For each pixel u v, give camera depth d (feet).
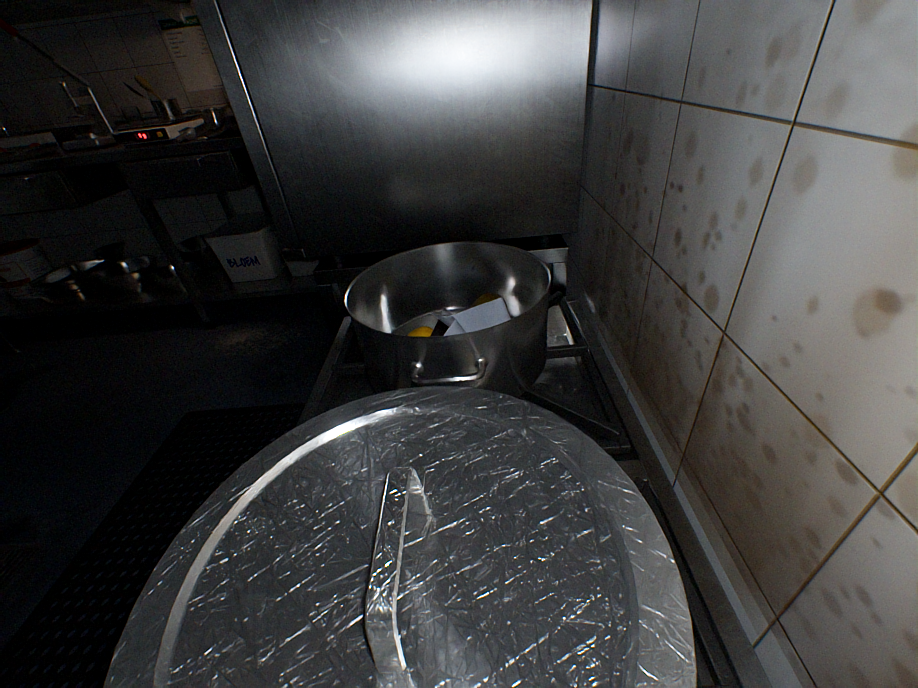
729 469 1.473
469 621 0.658
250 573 0.759
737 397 1.392
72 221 8.396
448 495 0.853
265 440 4.866
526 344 2.144
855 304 0.925
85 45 6.710
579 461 0.866
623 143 2.210
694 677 0.558
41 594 3.624
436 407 1.055
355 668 0.622
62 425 5.523
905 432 0.838
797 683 1.217
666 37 1.662
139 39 6.670
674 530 1.744
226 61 2.610
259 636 0.671
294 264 7.056
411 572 0.731
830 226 0.974
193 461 4.704
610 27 2.257
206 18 2.485
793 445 1.152
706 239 1.497
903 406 0.838
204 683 0.625
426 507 0.835
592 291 3.051
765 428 1.263
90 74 6.940
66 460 4.968
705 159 1.462
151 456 4.881
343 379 3.142
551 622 0.646
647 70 1.855
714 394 1.530
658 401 2.036
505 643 0.629
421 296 3.045
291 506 0.869
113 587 3.611
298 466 0.957
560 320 3.499
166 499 4.299
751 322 1.287
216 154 5.514
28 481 4.747
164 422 5.365
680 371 1.782
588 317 3.226
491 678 0.595
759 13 1.144
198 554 0.778
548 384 3.074
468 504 0.831
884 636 0.923
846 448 0.981
